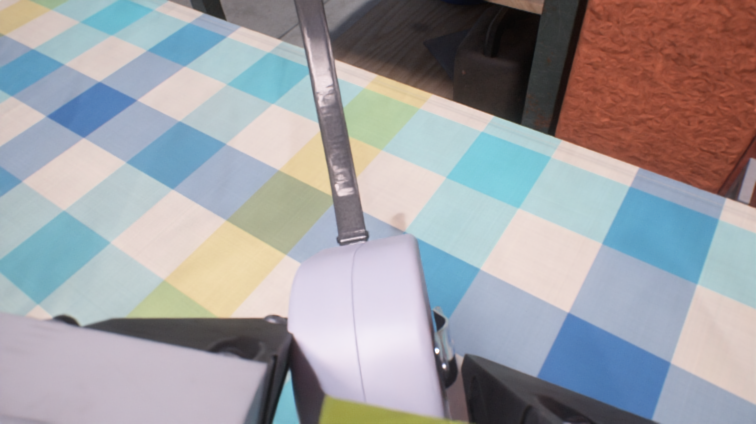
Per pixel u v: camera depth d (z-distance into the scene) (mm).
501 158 327
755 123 390
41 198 334
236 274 285
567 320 253
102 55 438
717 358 236
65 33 466
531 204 301
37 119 388
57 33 468
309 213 309
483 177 318
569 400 106
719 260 269
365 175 326
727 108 393
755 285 258
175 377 70
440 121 354
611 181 308
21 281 293
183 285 283
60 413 59
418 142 342
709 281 261
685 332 245
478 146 335
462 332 253
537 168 319
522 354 244
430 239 291
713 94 392
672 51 388
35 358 67
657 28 382
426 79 1079
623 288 262
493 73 783
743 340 241
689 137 427
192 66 418
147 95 397
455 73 828
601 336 247
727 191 439
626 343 244
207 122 371
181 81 406
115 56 436
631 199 298
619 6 387
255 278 282
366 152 339
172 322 101
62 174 347
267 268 286
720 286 259
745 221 283
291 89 389
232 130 363
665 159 454
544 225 291
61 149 364
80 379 65
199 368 73
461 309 261
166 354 74
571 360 240
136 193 331
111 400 63
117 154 356
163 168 344
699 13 360
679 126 425
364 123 358
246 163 341
